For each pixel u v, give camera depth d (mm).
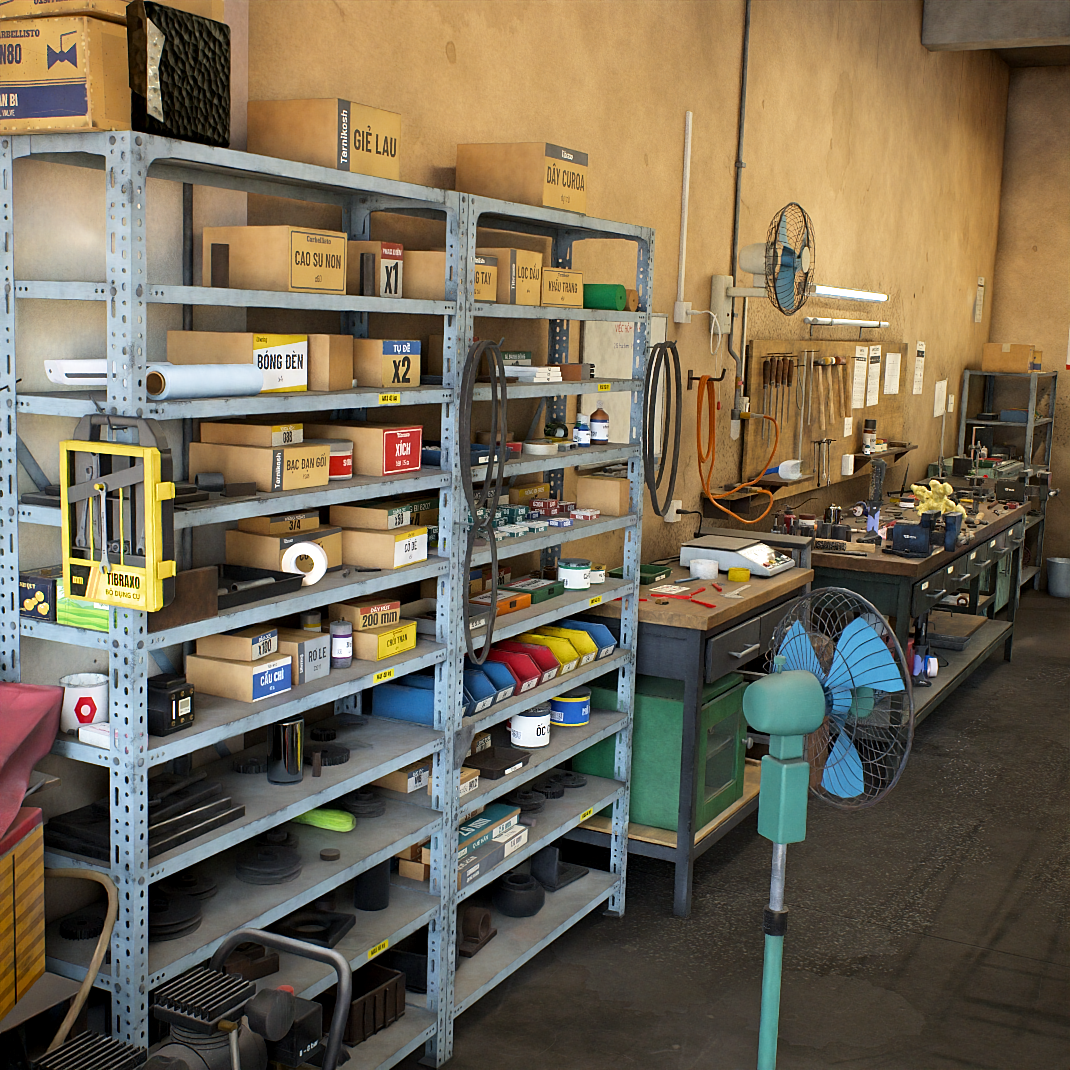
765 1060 2681
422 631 3277
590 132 4249
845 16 6329
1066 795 5447
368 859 2955
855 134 6636
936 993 3765
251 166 2424
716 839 4370
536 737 3720
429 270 3160
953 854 4783
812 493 6584
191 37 2270
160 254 2715
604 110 4317
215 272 2554
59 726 2454
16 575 2382
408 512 3101
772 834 2608
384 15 3276
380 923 3116
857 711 2516
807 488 6393
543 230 3975
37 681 2546
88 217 2547
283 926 3026
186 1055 1978
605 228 3652
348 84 3182
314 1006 2152
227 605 2523
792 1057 3407
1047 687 7135
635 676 4511
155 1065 1811
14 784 2137
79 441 2216
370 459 2971
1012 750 6018
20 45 2210
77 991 2098
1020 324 9822
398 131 2871
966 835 4970
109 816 2481
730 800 4529
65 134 2231
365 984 3335
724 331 5233
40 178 2443
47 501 2350
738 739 4545
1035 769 5763
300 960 2924
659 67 4638
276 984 2816
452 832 3248
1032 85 9622
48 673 2567
